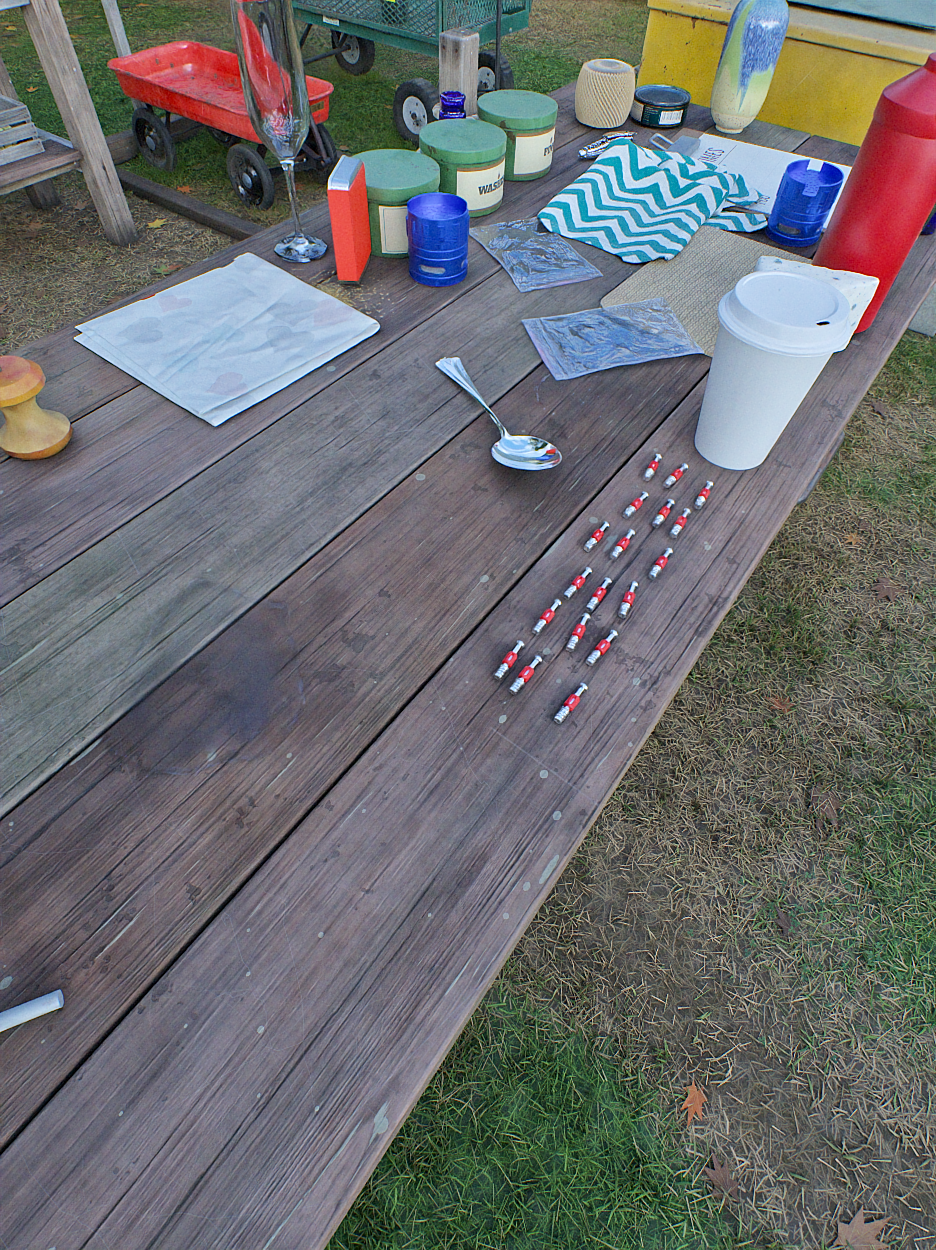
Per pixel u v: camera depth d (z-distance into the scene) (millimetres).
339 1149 292
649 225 812
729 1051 1057
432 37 2747
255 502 523
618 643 455
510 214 832
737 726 1392
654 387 629
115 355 626
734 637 1512
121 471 539
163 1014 320
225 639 447
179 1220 277
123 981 328
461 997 328
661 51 1229
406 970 334
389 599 472
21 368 505
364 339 661
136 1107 299
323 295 684
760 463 568
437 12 2665
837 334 467
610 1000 1093
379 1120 299
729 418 527
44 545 491
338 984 330
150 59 2771
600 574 491
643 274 744
